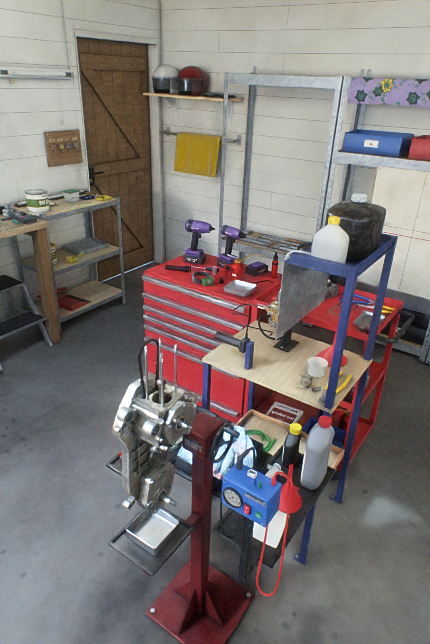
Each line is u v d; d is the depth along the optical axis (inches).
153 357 110.90
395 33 125.49
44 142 139.19
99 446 102.19
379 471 98.71
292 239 158.72
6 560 78.48
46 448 101.19
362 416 114.40
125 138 169.21
